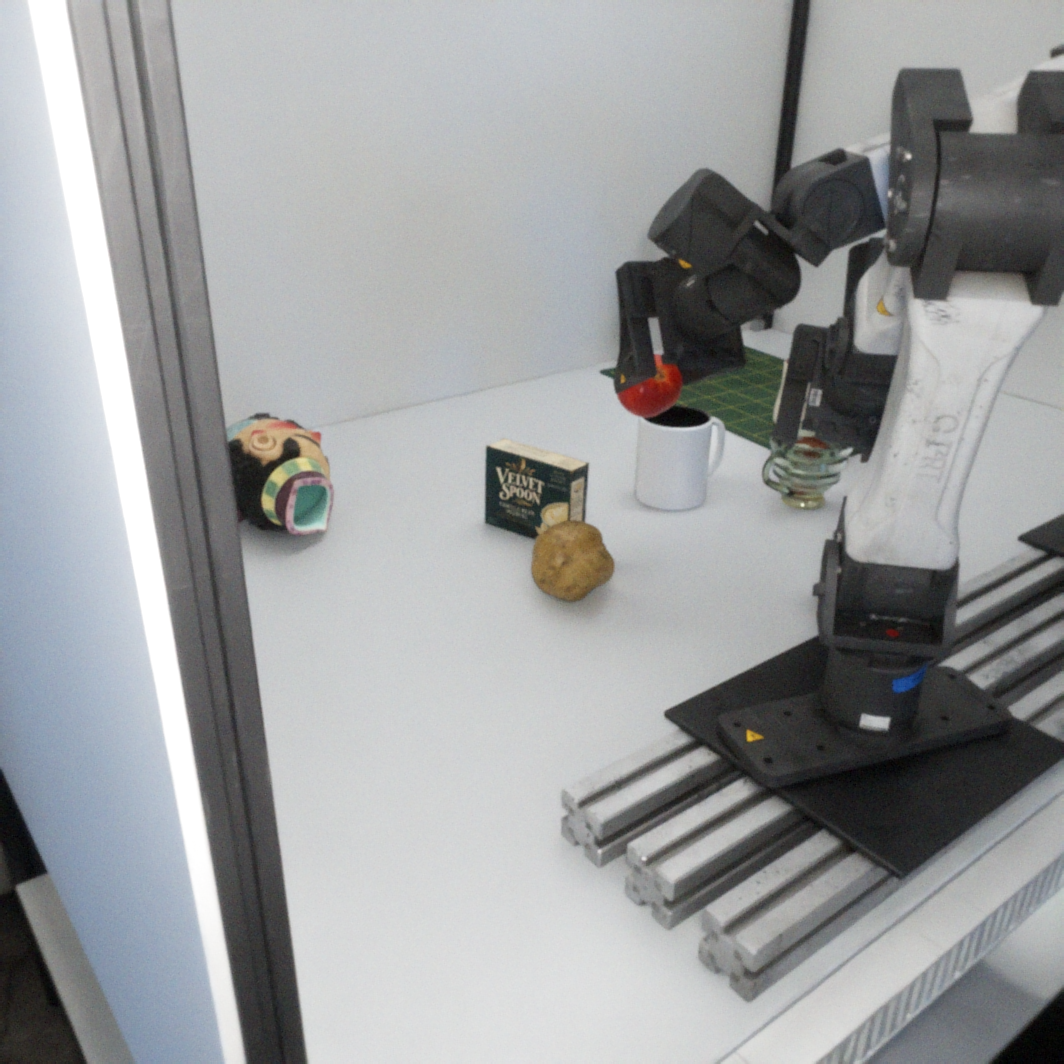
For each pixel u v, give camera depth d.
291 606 0.943
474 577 0.995
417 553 1.040
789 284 0.809
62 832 0.515
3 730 0.633
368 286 1.334
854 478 1.225
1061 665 0.848
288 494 1.009
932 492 0.586
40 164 0.209
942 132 0.476
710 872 0.610
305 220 1.249
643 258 1.612
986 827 0.689
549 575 0.937
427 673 0.847
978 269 0.496
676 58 1.508
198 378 0.228
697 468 1.121
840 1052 0.554
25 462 0.316
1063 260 0.469
